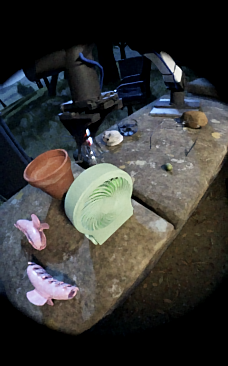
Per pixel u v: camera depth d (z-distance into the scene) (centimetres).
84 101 21.2
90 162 44.3
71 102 23.7
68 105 23.9
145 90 132.2
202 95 81.2
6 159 114.2
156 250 23.7
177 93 49.2
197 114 39.6
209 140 37.6
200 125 40.7
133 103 145.7
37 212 35.3
